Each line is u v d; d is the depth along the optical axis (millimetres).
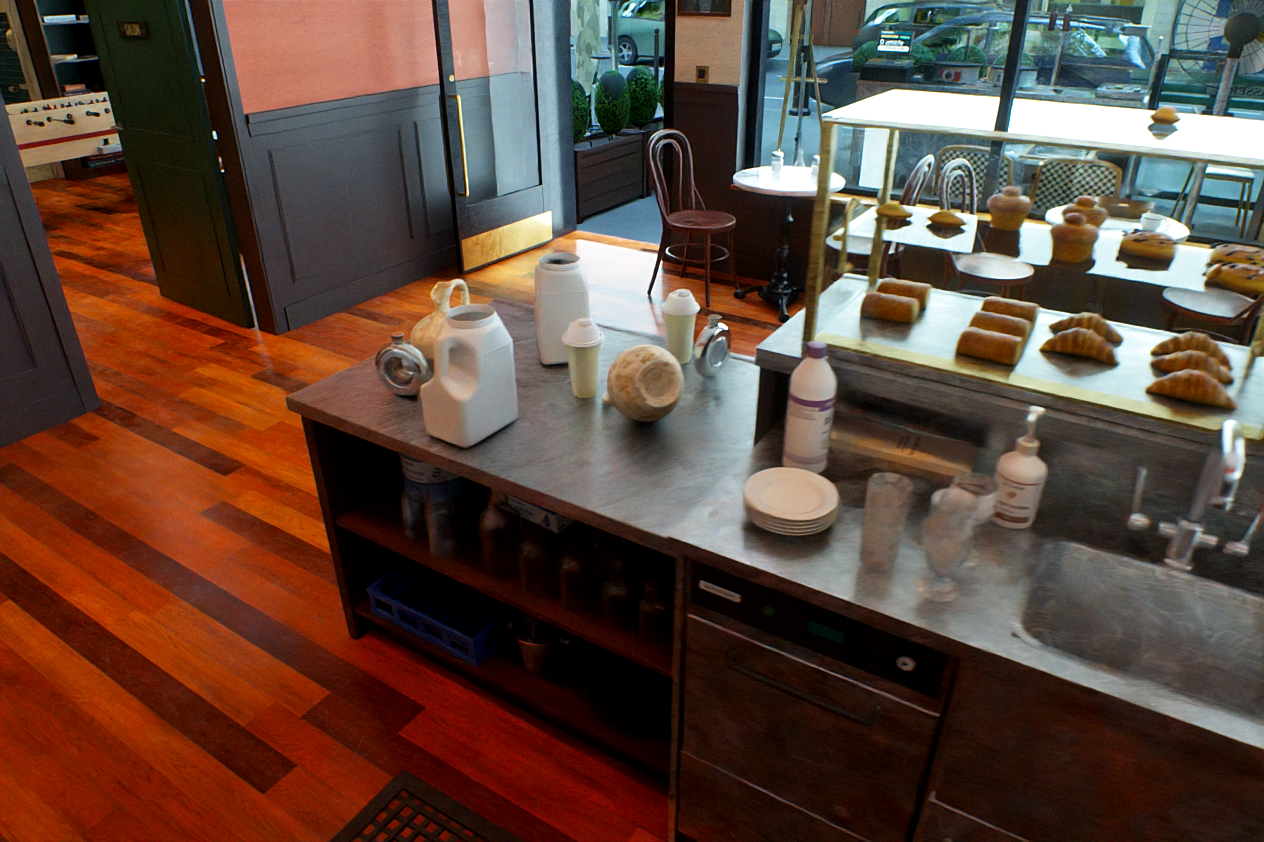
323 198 4518
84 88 7904
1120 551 1337
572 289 2129
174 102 4098
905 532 1389
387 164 4837
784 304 4658
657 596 1955
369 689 2261
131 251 5908
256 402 3785
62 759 2040
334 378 2158
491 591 1975
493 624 2190
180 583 2653
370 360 2257
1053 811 1201
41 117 6073
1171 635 1319
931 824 1340
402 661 2354
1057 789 1182
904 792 1375
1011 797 1232
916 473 1552
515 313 2560
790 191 4242
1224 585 1256
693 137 5109
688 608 1475
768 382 1656
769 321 4629
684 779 1686
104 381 3991
